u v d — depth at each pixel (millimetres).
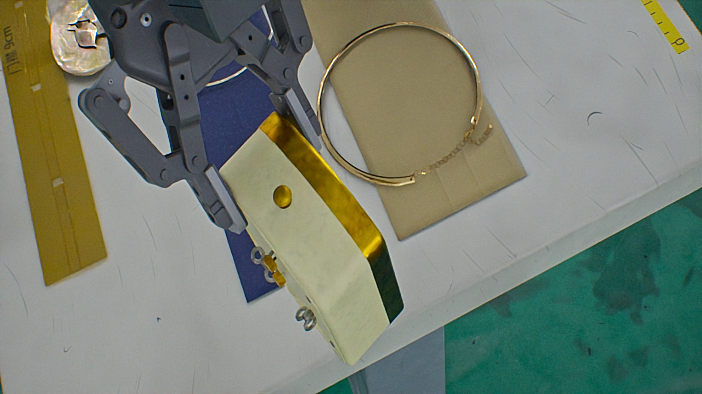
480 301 662
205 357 627
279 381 614
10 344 647
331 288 472
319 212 479
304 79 735
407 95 715
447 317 656
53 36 778
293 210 480
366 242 476
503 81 714
